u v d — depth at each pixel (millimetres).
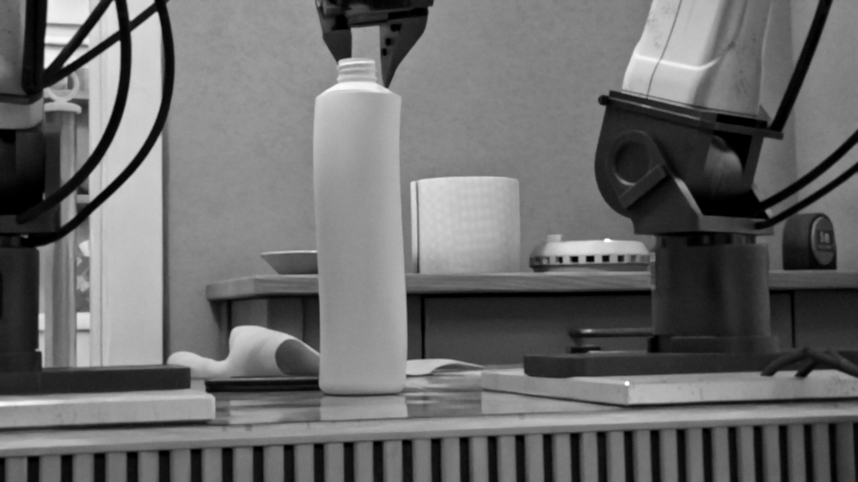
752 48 809
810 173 808
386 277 843
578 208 1821
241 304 1580
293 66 1733
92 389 680
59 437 603
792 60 1923
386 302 841
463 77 1792
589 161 1831
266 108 1720
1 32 663
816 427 668
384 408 714
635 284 1517
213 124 1700
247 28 1721
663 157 792
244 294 1455
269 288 1409
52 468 572
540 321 1505
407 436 613
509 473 625
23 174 703
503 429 625
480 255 1538
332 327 843
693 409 686
